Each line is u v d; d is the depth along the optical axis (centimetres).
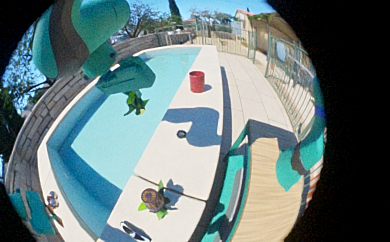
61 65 5.8
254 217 13.8
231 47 340.6
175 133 37.5
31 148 72.1
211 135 33.4
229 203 40.7
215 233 32.1
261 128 31.2
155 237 17.5
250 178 23.0
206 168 27.3
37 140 85.4
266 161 23.1
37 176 65.6
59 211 22.3
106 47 15.4
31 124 71.6
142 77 20.5
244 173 42.0
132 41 222.5
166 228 19.0
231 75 149.4
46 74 5.6
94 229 23.0
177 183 26.8
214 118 37.4
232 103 107.1
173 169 29.7
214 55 90.1
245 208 17.5
